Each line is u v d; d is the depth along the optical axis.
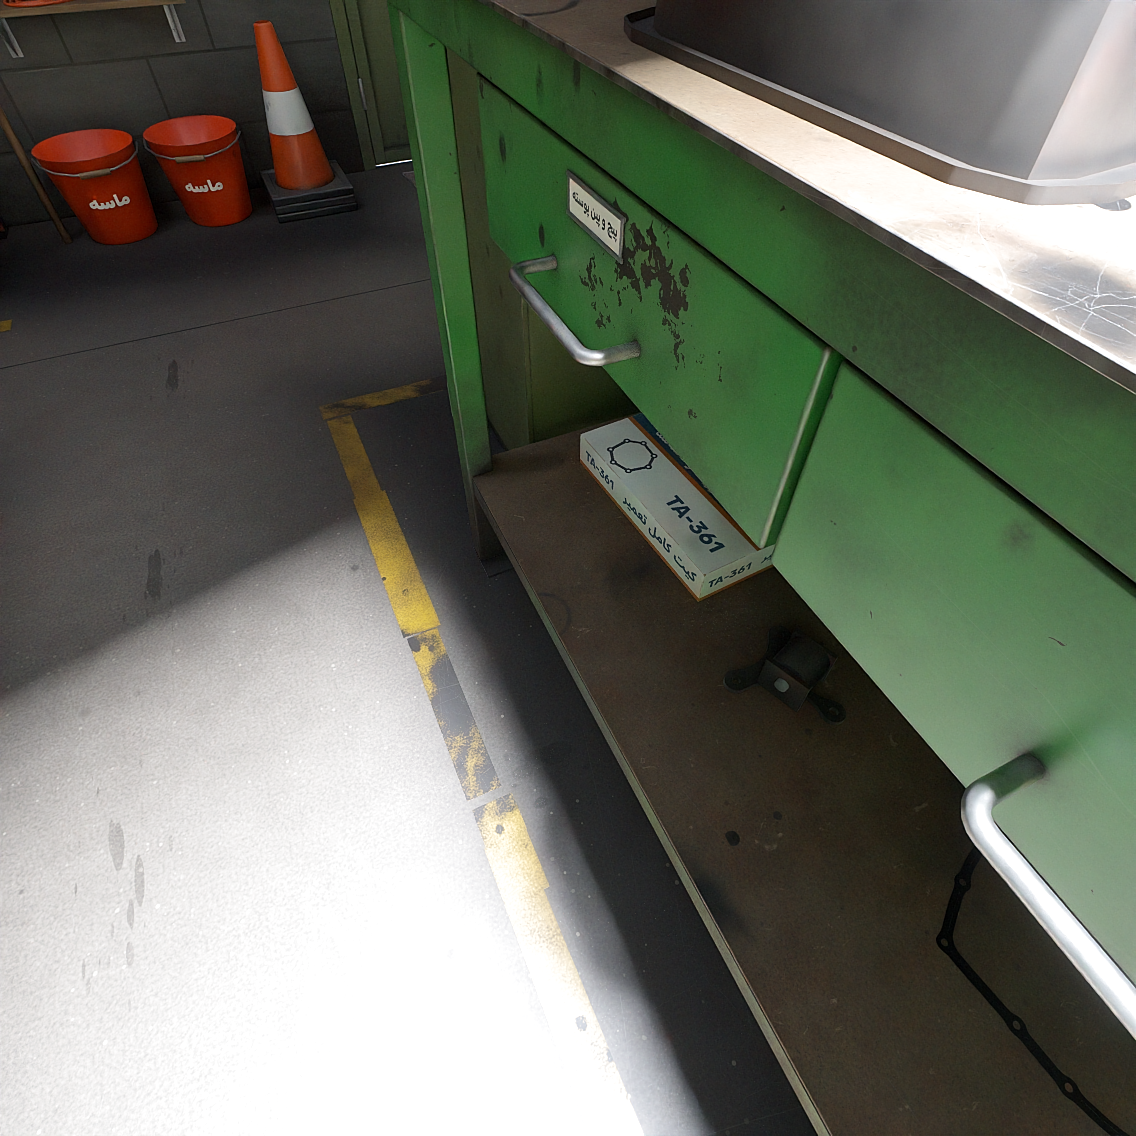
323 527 1.330
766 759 0.793
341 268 2.019
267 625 1.177
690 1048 0.792
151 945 0.857
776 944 0.668
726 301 0.328
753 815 0.750
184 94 2.137
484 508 1.093
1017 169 0.233
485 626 1.180
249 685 1.100
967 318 0.212
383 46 2.302
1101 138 0.227
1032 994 0.642
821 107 0.270
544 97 0.424
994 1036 0.620
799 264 0.270
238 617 1.188
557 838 0.946
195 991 0.825
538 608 0.963
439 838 0.945
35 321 1.814
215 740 1.038
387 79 2.373
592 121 0.381
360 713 1.069
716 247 0.315
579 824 0.959
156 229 2.179
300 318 1.834
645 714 0.829
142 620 1.182
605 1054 0.787
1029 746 0.248
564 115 0.408
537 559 0.991
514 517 1.046
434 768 1.011
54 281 1.955
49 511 1.353
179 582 1.238
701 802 0.759
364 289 1.939
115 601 1.209
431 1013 0.812
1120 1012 0.200
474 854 0.932
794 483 0.339
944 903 0.693
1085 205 0.225
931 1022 0.627
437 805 0.975
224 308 1.865
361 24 2.236
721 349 0.345
